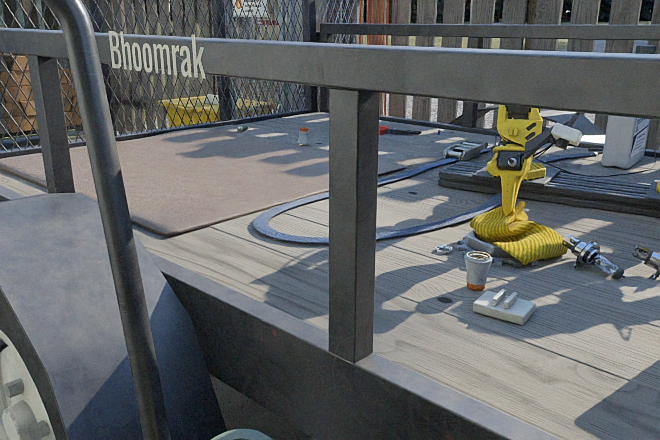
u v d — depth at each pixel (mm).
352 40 2756
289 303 755
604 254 915
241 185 1263
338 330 603
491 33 1756
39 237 783
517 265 857
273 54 571
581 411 552
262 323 688
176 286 799
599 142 1757
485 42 2377
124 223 474
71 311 714
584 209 1122
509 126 904
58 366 666
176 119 3130
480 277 778
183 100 3178
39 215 831
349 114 531
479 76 434
